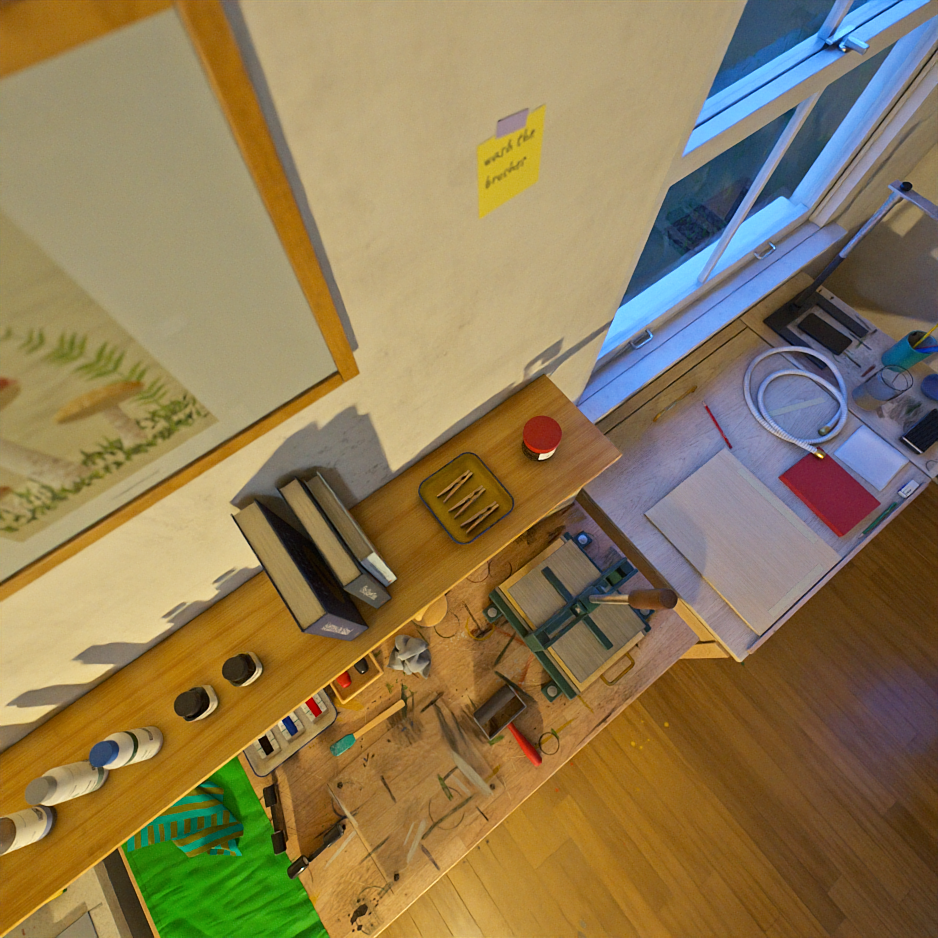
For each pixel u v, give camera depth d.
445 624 1.214
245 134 0.277
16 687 0.616
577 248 0.657
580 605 0.970
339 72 0.307
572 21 0.384
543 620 1.116
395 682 1.169
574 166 0.522
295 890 1.029
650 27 0.439
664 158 0.621
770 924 1.663
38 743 0.727
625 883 1.713
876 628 1.992
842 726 1.870
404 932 1.679
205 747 0.720
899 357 1.460
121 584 0.587
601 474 1.409
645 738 1.871
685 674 1.948
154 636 0.750
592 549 1.272
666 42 0.466
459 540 0.815
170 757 0.716
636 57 0.457
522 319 0.713
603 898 1.699
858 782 1.804
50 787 0.619
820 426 1.447
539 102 0.425
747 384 1.486
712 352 1.551
